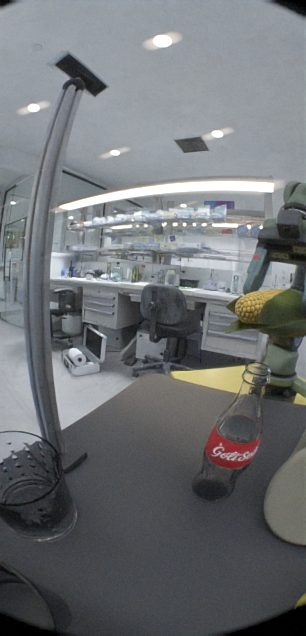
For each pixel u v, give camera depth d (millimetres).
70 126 155
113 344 2684
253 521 124
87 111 1409
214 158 2250
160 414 349
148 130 1792
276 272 4613
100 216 3464
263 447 247
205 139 1833
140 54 674
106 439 275
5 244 3054
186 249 2144
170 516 149
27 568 55
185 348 2459
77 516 138
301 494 104
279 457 218
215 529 124
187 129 1696
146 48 607
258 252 255
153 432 300
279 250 250
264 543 89
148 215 2299
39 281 180
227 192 3362
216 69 740
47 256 178
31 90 923
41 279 182
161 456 248
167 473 216
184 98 1186
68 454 221
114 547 106
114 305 2222
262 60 490
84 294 2389
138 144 2118
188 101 1221
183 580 65
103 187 3591
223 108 1223
